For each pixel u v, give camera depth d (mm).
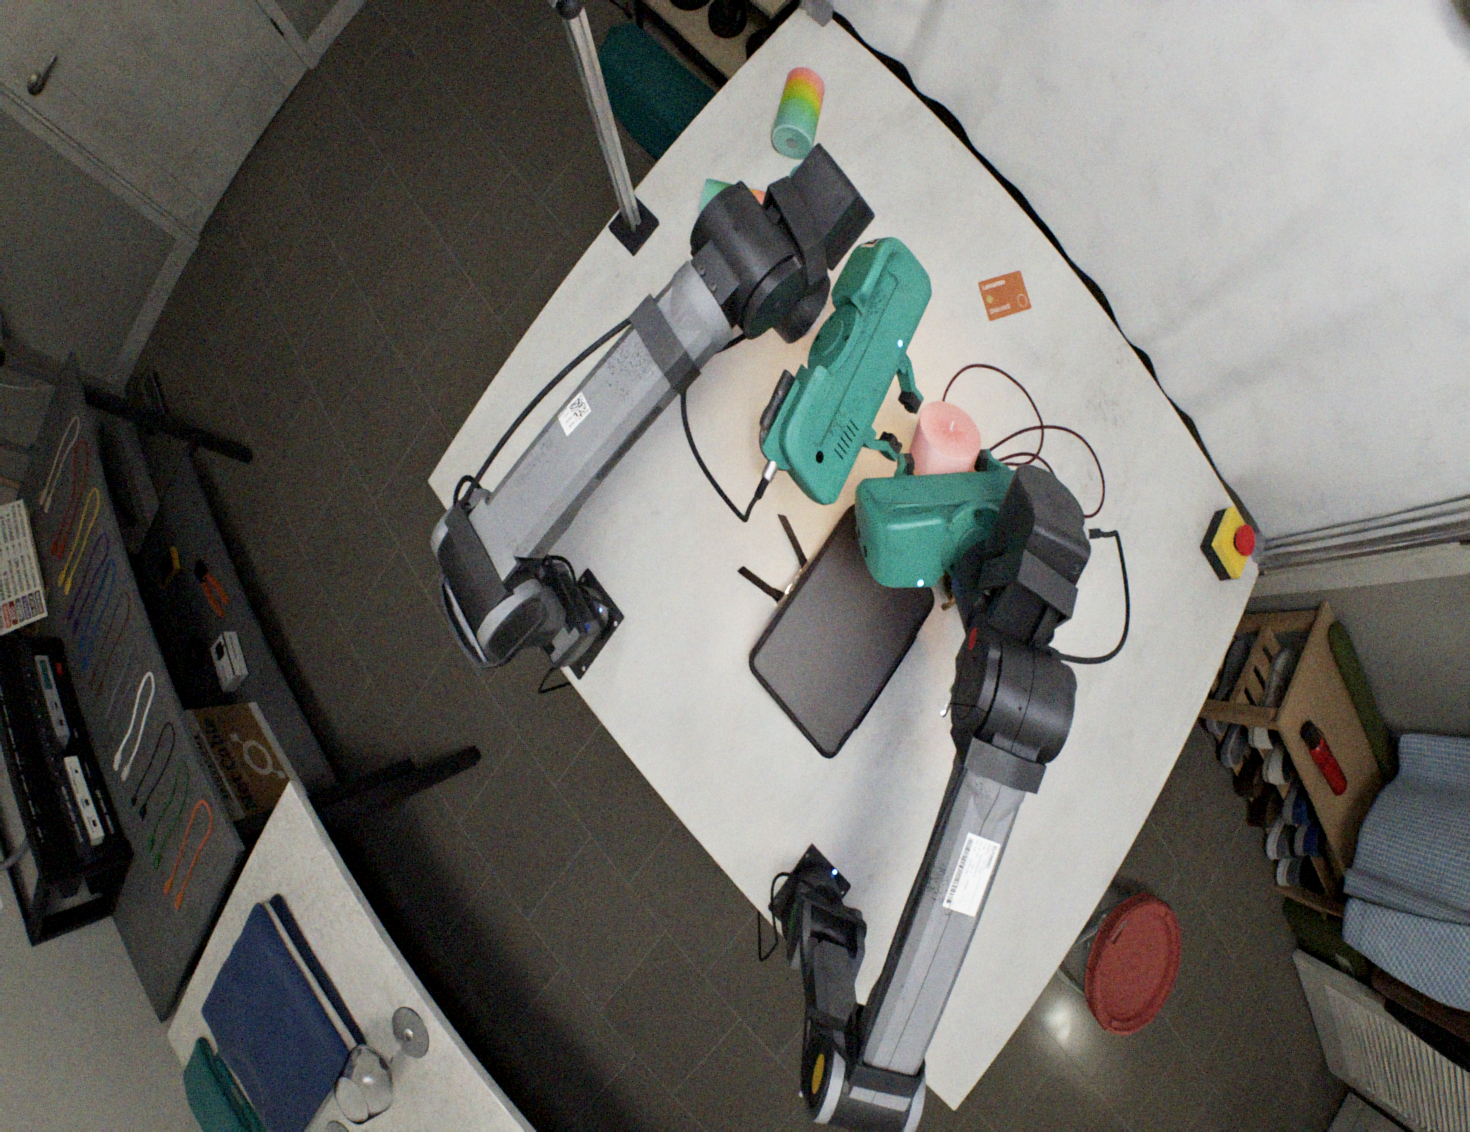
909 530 478
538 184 1748
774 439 509
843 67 911
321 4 1677
